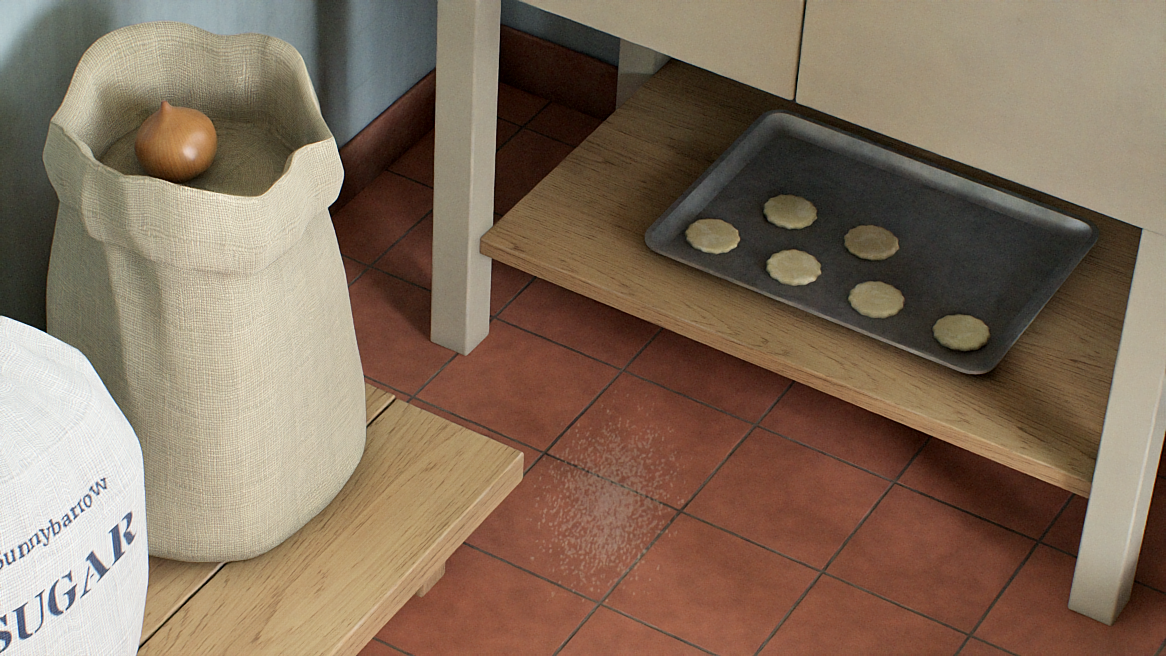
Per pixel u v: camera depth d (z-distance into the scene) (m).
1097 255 3.108
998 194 3.155
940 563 2.960
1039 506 3.028
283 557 2.752
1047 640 2.887
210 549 2.717
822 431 3.099
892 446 3.086
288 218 2.557
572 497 3.008
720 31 2.764
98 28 2.823
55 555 2.419
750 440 3.084
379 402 2.918
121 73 2.669
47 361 2.426
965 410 2.916
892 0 2.649
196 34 2.670
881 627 2.890
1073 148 2.634
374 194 3.368
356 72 3.275
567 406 3.111
